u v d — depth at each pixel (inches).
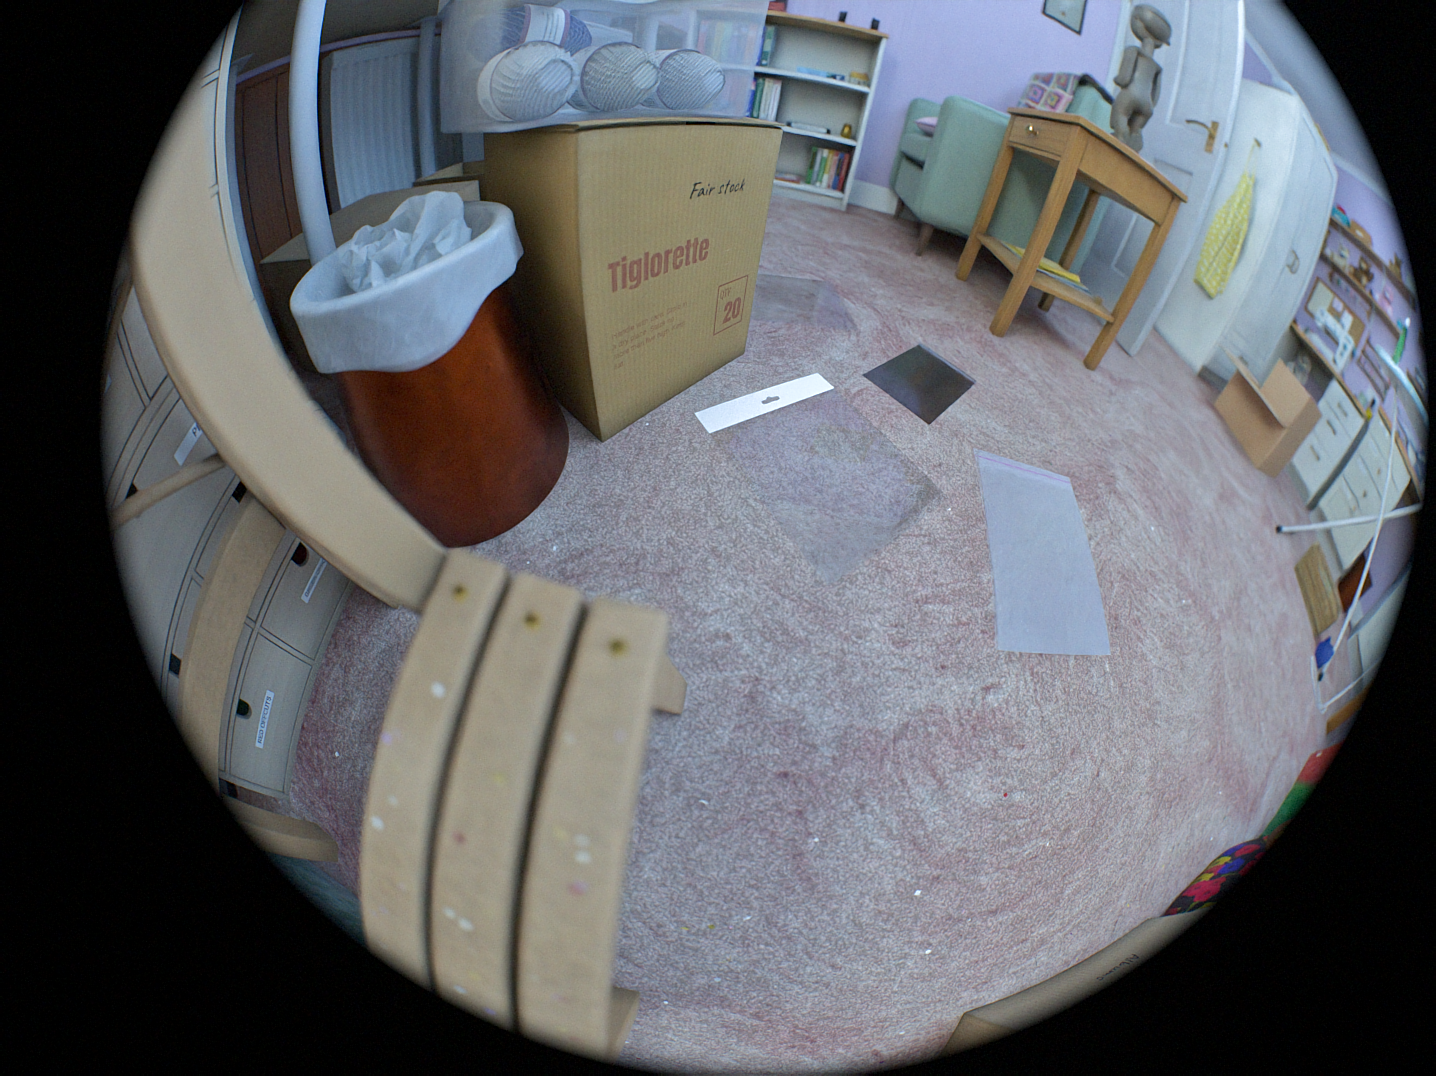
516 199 14.45
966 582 17.35
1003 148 36.36
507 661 4.44
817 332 31.46
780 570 16.80
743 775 10.44
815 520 18.96
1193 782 6.50
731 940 5.23
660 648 5.25
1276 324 39.31
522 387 14.79
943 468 22.80
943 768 10.84
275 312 16.88
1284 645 10.83
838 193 62.46
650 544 16.66
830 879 7.49
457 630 4.50
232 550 3.56
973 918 5.21
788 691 13.02
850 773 10.77
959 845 8.19
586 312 15.04
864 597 16.33
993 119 36.28
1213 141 22.09
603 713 4.30
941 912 5.81
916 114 53.20
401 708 3.27
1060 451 26.03
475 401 12.40
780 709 12.46
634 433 21.05
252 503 4.66
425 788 2.55
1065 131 24.41
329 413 16.95
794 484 20.35
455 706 3.72
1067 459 25.49
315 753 4.68
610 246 14.20
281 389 2.37
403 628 10.87
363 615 10.39
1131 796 7.77
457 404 11.77
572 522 16.63
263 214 11.91
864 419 24.82
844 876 7.58
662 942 4.78
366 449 10.68
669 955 4.32
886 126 59.28
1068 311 53.08
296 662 6.35
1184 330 59.51
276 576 6.48
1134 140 22.41
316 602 8.49
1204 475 28.30
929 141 43.92
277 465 2.31
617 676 4.74
